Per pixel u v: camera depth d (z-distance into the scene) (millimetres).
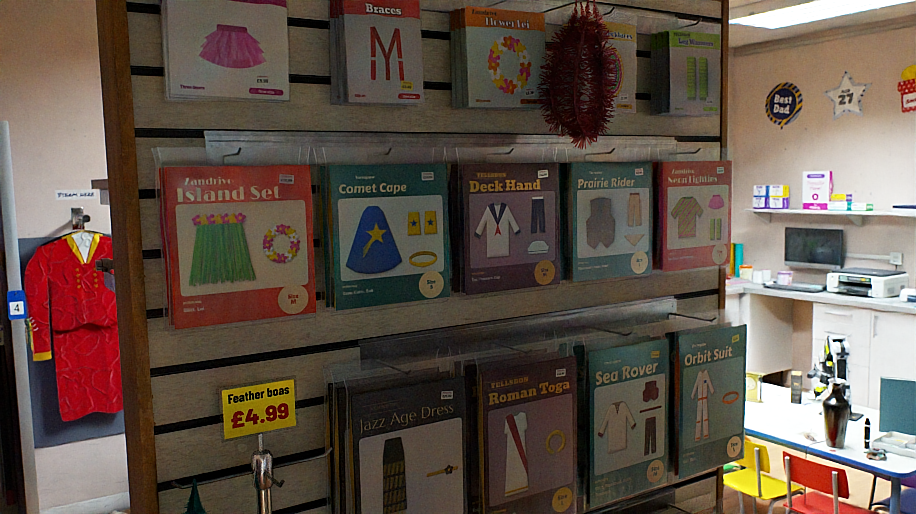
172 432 1338
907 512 3395
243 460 1409
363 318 1517
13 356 3236
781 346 6598
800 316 6597
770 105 6669
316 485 1489
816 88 6323
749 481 3798
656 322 1956
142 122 1276
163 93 1290
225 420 1251
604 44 1540
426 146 1562
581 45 1528
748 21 5406
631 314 1904
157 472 1329
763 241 6849
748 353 6374
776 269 6760
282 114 1401
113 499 4408
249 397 1270
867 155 6009
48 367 4185
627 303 1905
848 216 5968
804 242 6338
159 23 1278
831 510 3454
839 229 6080
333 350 1487
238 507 1410
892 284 5624
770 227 6779
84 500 4341
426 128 1561
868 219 6040
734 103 6997
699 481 2089
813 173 6266
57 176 4152
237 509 1409
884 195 5921
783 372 6777
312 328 1462
